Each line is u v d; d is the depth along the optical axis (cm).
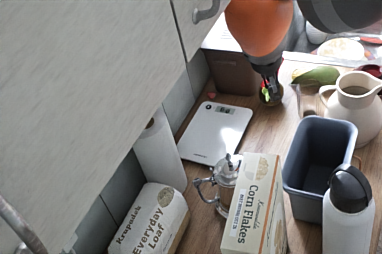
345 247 78.5
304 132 99.1
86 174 44.8
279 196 78.5
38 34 36.1
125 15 46.0
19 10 34.0
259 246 64.7
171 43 55.3
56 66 38.5
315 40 165.4
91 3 41.0
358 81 103.9
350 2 60.0
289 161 93.0
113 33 44.7
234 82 127.0
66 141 41.3
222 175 95.2
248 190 72.0
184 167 116.4
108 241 104.6
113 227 105.5
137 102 50.8
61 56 38.8
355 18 61.6
